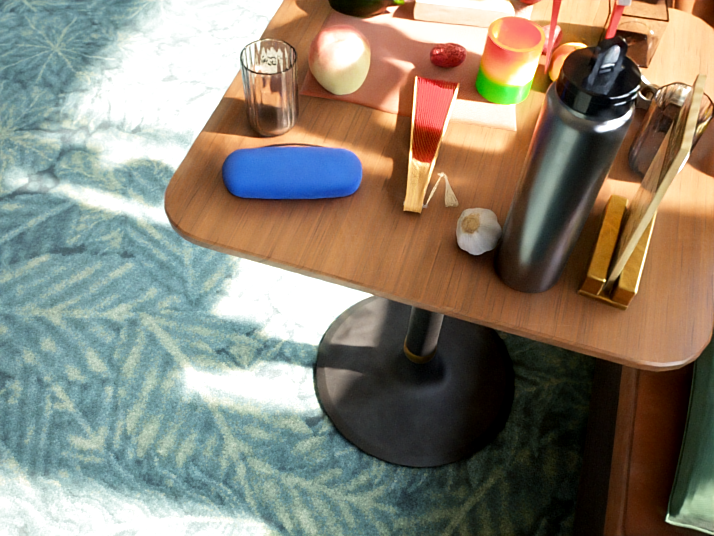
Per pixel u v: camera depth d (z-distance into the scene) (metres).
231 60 2.112
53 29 2.172
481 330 1.585
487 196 0.849
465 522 1.361
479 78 0.939
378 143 0.895
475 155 0.887
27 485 1.379
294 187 0.812
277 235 0.807
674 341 0.742
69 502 1.363
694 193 0.861
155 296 1.633
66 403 1.478
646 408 1.027
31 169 1.845
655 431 1.001
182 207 0.827
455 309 0.758
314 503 1.374
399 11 1.050
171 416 1.468
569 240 0.700
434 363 1.472
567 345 0.743
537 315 0.756
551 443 1.456
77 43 2.137
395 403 1.470
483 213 0.775
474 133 0.909
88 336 1.569
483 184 0.860
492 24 0.900
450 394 1.485
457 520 1.363
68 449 1.422
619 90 0.560
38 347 1.550
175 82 2.050
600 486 1.163
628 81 0.567
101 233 1.732
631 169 0.881
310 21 1.032
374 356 1.531
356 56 0.893
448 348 1.546
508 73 0.898
